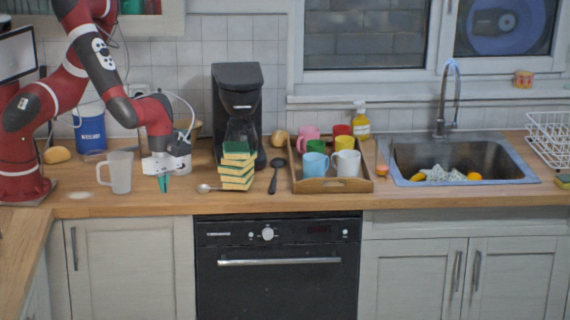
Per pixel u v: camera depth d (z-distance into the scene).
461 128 3.650
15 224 2.864
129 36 3.041
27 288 2.561
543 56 3.698
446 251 3.221
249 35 3.406
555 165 3.344
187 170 3.225
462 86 3.648
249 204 3.027
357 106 3.579
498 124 3.657
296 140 3.447
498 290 3.321
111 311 3.216
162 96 2.728
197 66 3.441
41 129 3.497
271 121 3.565
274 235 3.114
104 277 3.154
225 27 3.385
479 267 3.209
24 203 2.975
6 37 2.823
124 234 3.089
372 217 3.136
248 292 3.209
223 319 3.249
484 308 3.350
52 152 3.285
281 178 3.206
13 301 2.458
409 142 3.533
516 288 3.324
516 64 3.672
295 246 3.145
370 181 3.087
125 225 3.065
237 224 3.083
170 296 3.211
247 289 3.204
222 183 3.161
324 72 3.641
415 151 3.548
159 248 3.124
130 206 2.992
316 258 3.108
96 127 3.333
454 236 3.197
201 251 3.121
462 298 3.316
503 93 3.588
